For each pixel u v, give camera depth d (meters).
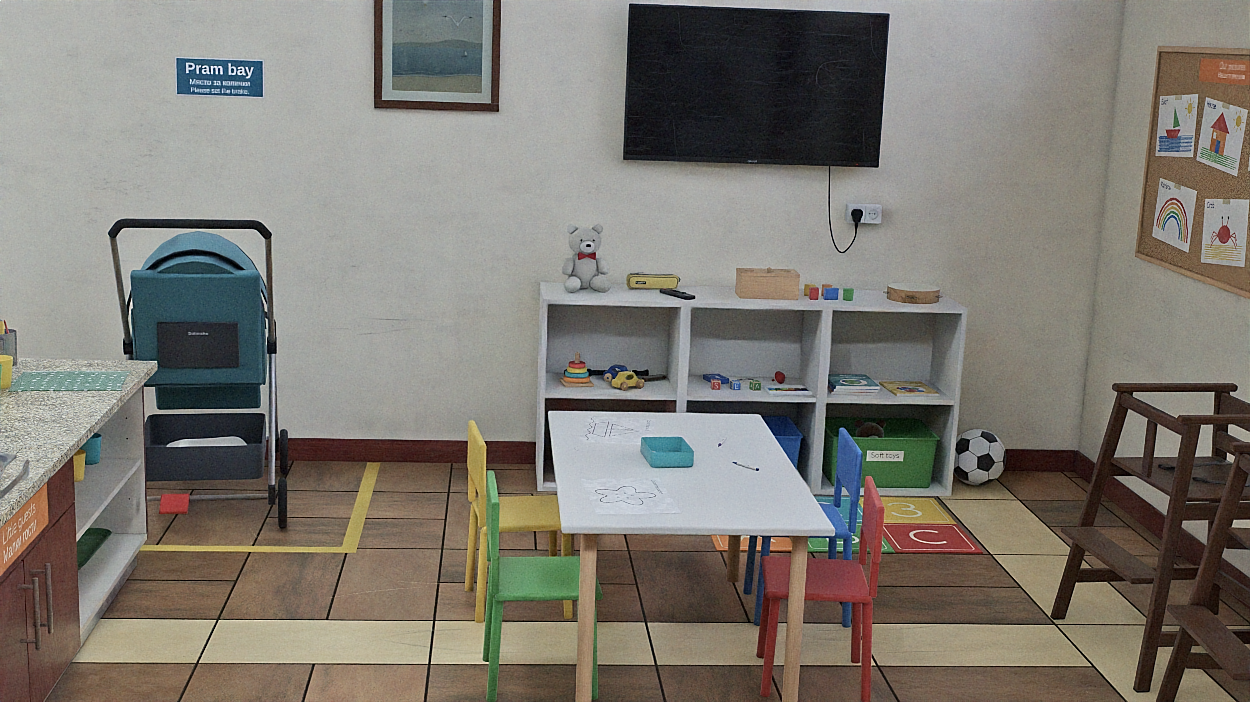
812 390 5.693
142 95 5.551
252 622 4.296
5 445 3.673
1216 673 4.192
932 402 5.658
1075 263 5.945
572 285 5.559
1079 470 6.062
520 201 5.734
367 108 5.620
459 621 4.359
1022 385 6.036
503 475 5.783
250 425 5.509
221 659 4.042
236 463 5.088
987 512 5.550
